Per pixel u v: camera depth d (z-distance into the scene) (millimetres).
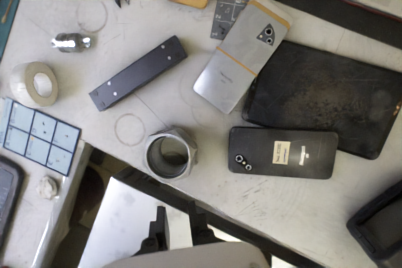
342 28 347
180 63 389
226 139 398
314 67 352
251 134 373
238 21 356
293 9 352
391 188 363
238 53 362
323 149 360
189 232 448
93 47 406
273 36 346
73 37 379
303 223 401
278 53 356
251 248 147
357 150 362
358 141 360
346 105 354
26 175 466
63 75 422
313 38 355
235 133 377
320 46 355
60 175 455
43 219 476
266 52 352
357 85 347
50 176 458
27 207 478
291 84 360
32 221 481
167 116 406
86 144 442
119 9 389
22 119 444
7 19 417
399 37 336
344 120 358
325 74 351
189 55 385
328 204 390
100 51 405
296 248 410
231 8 363
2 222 473
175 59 366
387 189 368
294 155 370
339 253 400
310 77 355
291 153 370
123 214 462
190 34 380
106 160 1264
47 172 458
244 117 378
